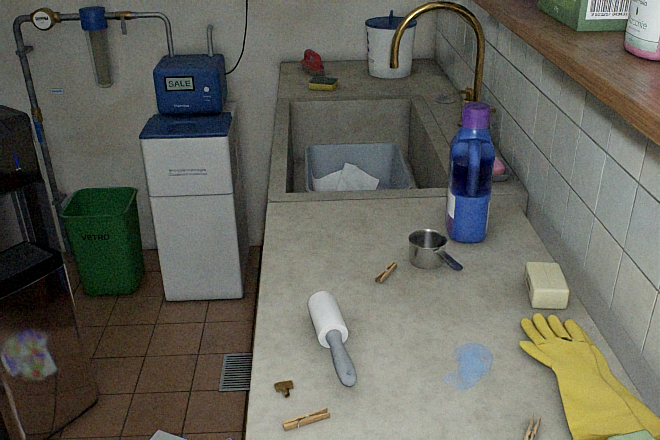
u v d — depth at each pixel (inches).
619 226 45.95
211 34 104.46
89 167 117.02
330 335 43.46
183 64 101.60
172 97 101.71
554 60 34.08
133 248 110.74
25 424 80.40
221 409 88.33
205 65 100.91
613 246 46.97
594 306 50.93
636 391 40.47
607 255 47.99
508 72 70.10
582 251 52.44
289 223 60.11
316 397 40.41
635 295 43.96
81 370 85.43
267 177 119.71
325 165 87.33
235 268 107.78
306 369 42.67
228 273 108.17
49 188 118.55
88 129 113.67
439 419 38.67
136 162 117.03
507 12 41.88
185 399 90.07
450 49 97.83
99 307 109.17
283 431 37.99
